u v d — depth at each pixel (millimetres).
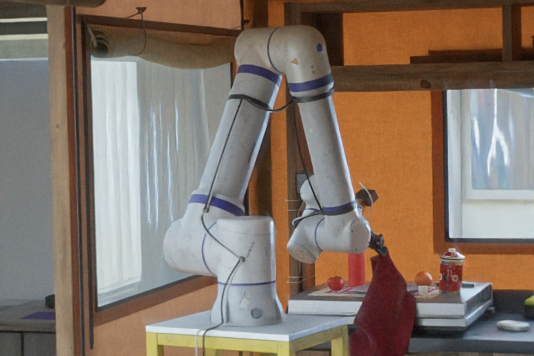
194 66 4940
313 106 4411
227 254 4173
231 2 5512
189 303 5099
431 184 5466
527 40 5338
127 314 4600
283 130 5611
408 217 5495
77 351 4268
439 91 5439
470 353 4772
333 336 4213
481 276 5431
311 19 5383
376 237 4771
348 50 5532
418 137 5469
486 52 5382
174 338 4164
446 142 5439
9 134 6498
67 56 4220
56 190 4307
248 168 4386
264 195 5648
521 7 5338
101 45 4364
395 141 5499
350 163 5557
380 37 5494
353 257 5201
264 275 4176
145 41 4521
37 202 6480
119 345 4556
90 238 4299
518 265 5390
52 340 5385
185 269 4339
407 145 5482
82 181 4303
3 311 5668
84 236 4314
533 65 5036
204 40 5185
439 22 5426
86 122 4279
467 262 5444
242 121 4391
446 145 5439
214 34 5268
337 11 5307
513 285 5397
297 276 5319
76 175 4219
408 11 5458
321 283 5605
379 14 5489
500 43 5367
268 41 4424
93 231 4372
